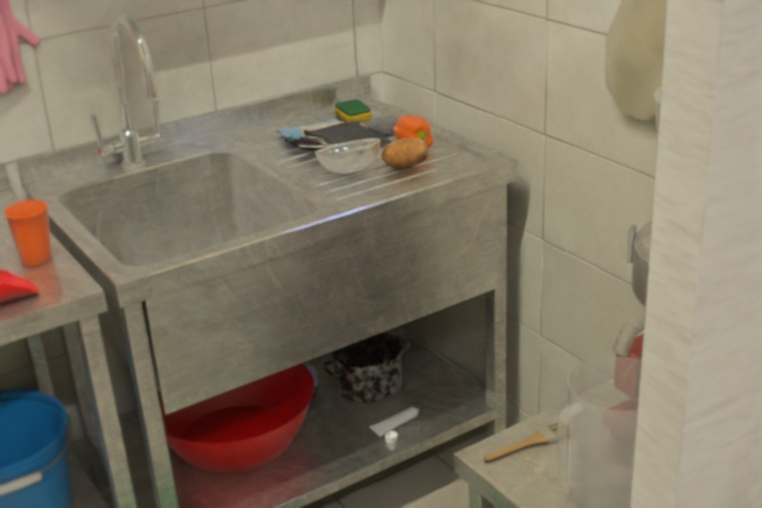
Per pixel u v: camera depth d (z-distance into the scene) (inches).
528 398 102.54
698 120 20.94
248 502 90.00
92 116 89.28
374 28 105.48
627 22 75.03
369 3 104.10
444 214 87.26
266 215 91.54
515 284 98.85
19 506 81.10
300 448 96.58
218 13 95.44
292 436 94.23
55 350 98.22
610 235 85.50
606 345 89.99
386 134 97.48
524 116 90.50
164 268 74.06
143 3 91.13
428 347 116.41
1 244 79.15
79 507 90.37
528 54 87.65
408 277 87.50
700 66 20.50
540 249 94.01
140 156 92.73
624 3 75.42
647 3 73.30
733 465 25.46
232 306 78.60
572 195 88.11
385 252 85.13
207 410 102.19
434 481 103.61
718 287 22.59
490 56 92.06
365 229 83.13
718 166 21.15
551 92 86.58
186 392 79.01
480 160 90.44
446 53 97.50
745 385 24.43
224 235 98.27
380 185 86.28
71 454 97.32
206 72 96.88
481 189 88.28
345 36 103.94
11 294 69.72
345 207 82.20
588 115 83.61
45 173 90.46
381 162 91.15
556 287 93.62
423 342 117.05
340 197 84.44
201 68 96.45
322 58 103.35
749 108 20.93
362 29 104.73
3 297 69.47
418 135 91.90
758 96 20.93
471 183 87.41
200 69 96.43
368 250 84.06
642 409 25.16
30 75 87.82
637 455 25.83
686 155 21.52
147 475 94.00
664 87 21.61
